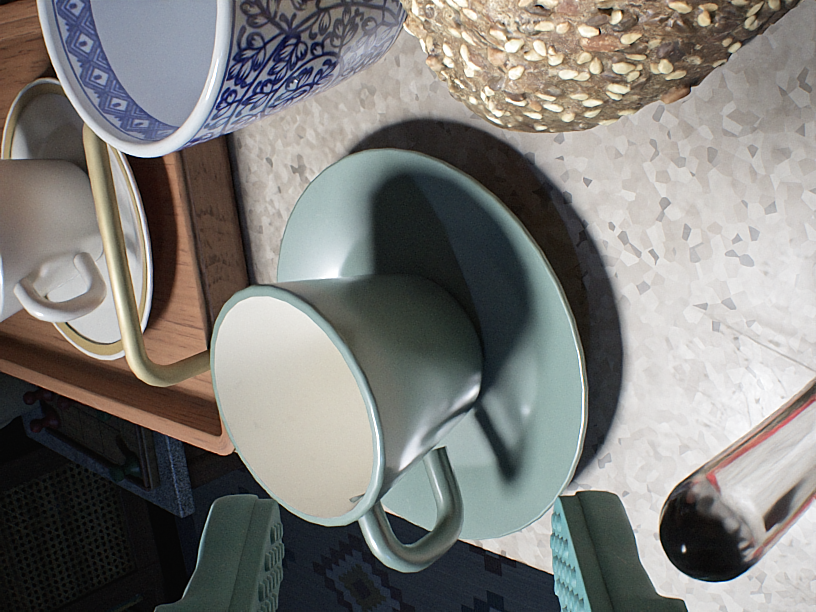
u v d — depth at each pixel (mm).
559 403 257
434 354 253
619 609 144
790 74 201
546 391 262
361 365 232
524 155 255
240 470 2081
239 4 212
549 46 200
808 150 204
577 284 255
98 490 1967
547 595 1577
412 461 252
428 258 280
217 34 214
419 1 218
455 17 210
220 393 275
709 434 241
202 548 163
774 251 216
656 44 193
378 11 253
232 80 223
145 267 358
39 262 355
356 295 249
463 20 209
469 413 287
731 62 210
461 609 1731
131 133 256
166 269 374
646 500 260
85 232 371
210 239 331
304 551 2009
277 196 326
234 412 277
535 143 251
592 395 262
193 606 145
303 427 284
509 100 216
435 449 274
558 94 210
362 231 294
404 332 248
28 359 469
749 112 210
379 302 251
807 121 202
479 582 1678
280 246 310
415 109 275
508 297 264
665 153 227
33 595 1889
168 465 1057
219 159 329
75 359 448
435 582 1757
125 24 277
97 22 272
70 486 1920
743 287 224
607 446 264
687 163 224
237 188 339
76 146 383
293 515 1996
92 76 268
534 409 269
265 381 281
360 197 286
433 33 222
